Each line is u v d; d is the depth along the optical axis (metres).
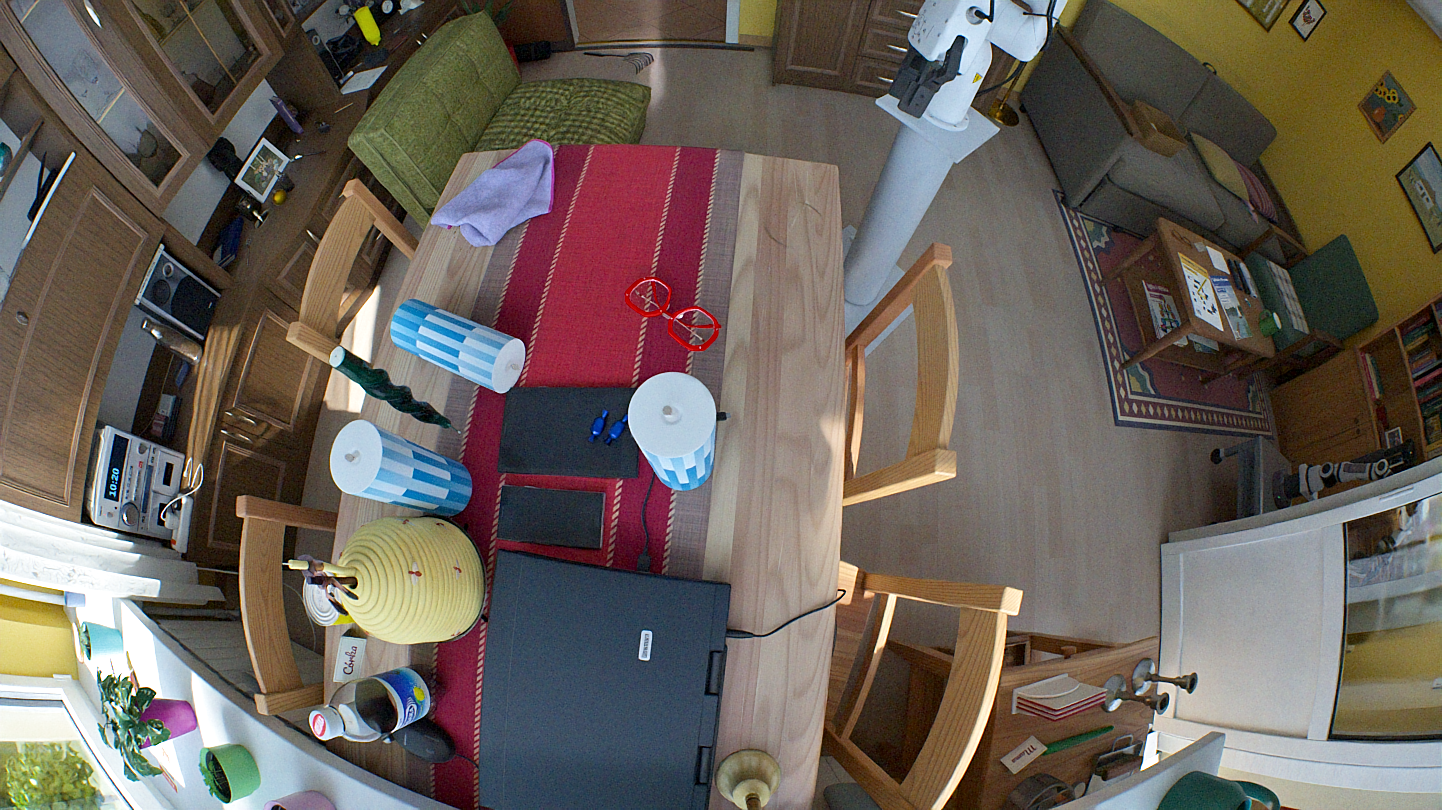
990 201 1.736
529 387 0.610
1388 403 0.650
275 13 0.763
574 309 0.660
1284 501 0.950
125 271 0.508
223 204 1.010
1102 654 0.620
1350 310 0.886
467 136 1.338
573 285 0.673
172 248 0.701
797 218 0.724
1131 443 1.403
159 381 0.828
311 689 0.454
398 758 0.441
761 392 0.629
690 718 0.459
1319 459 1.080
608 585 0.492
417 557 0.403
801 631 0.532
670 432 0.397
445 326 0.565
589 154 0.762
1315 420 1.131
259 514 0.471
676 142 1.761
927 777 0.421
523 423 0.593
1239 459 1.194
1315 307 1.147
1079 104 1.494
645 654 0.474
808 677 0.514
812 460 0.601
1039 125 1.842
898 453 1.376
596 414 0.600
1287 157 1.200
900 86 0.464
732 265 0.688
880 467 1.361
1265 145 1.295
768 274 0.688
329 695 0.458
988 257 1.632
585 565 0.496
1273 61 0.887
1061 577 1.249
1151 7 1.139
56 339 0.292
